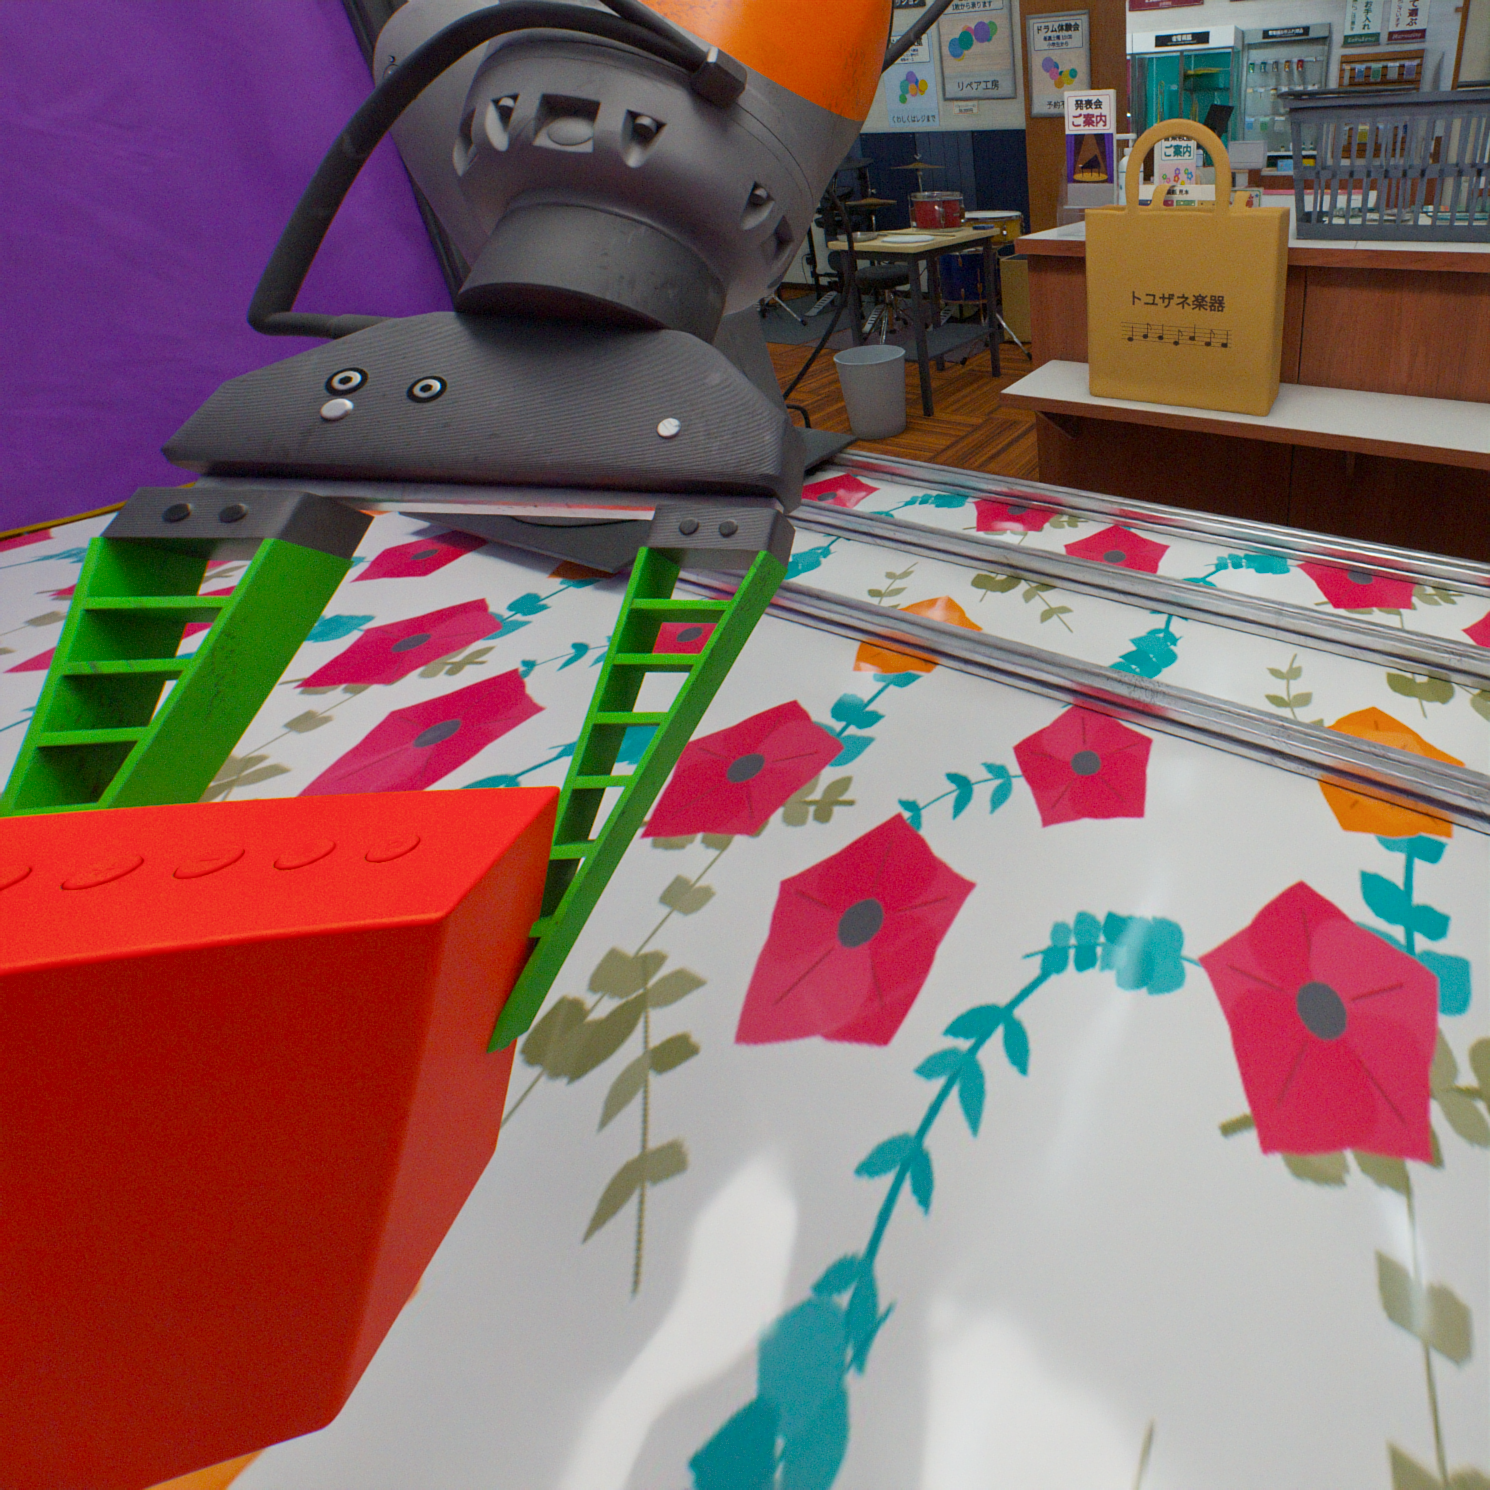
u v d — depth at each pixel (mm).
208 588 609
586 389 201
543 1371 225
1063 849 362
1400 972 309
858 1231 244
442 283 950
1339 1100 271
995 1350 222
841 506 712
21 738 468
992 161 4727
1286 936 322
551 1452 214
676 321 218
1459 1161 257
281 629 181
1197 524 631
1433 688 463
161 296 761
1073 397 1268
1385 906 334
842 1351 223
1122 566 601
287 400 188
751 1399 217
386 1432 220
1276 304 1107
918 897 341
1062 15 4081
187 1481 219
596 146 207
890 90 4880
